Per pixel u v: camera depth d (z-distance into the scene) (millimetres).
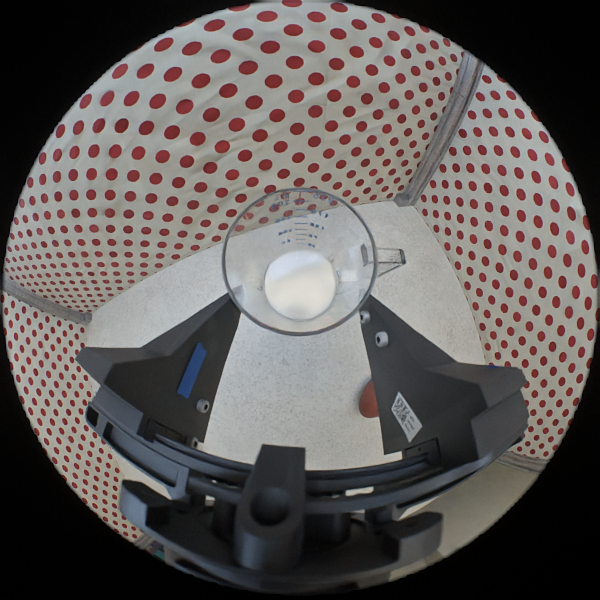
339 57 71
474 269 271
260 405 269
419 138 207
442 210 304
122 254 243
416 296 318
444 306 310
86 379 241
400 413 50
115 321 313
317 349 296
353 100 141
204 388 64
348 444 243
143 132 93
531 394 105
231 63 62
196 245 335
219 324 75
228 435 250
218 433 251
